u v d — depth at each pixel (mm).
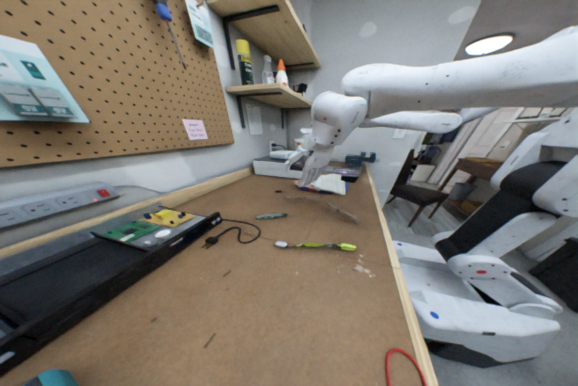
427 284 795
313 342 193
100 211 380
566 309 919
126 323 210
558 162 424
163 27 394
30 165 283
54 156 290
